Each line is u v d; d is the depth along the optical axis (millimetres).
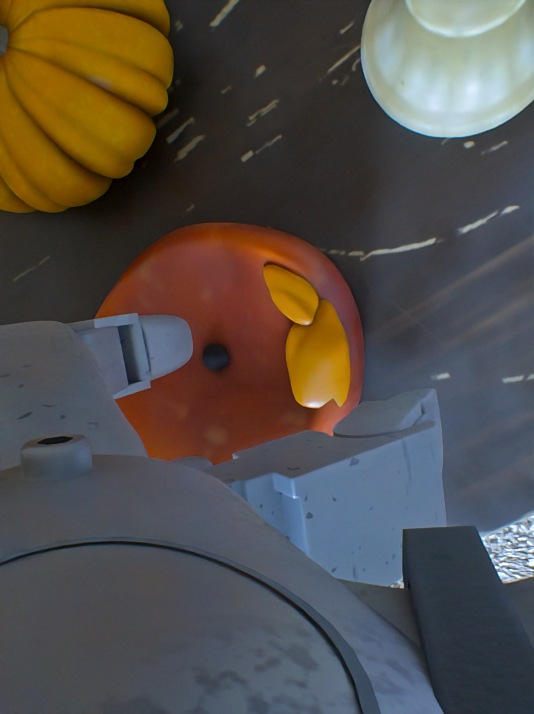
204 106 262
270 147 255
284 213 257
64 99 214
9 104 218
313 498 89
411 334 247
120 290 252
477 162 231
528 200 227
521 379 236
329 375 223
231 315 245
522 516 243
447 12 178
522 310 233
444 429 248
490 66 201
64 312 299
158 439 255
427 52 198
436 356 245
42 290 301
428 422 106
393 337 250
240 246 231
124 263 285
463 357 242
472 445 246
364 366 255
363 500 94
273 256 226
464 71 202
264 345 242
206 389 253
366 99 241
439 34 184
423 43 194
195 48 260
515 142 226
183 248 243
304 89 248
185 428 256
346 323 234
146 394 259
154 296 253
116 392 158
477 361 241
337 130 246
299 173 253
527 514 242
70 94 214
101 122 221
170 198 273
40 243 298
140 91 224
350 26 239
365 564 95
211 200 267
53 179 232
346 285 239
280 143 254
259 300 239
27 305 305
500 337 237
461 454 247
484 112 220
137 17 221
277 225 259
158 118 270
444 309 242
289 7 245
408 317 247
